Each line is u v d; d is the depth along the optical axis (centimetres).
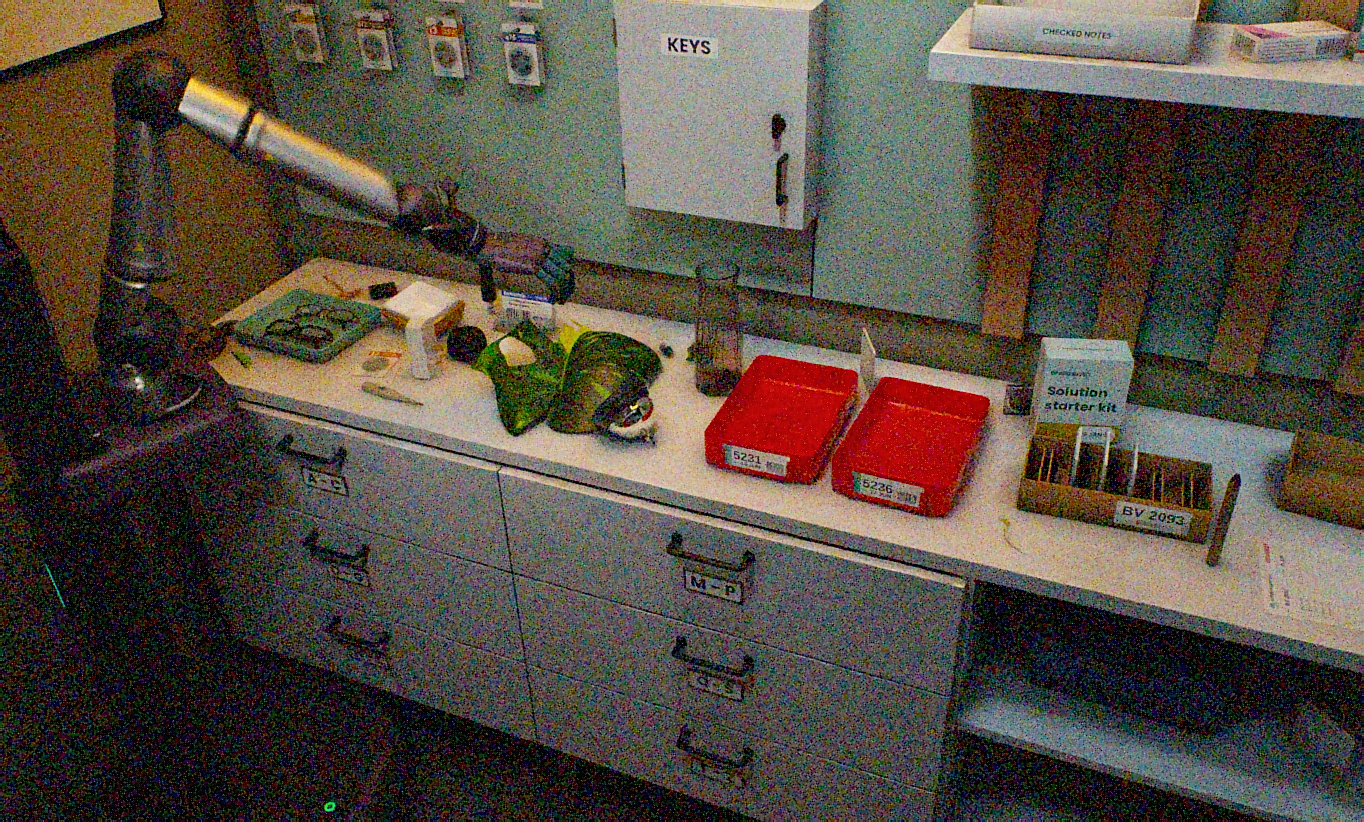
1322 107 119.6
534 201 197.9
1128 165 151.6
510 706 199.8
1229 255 154.5
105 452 153.5
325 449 183.9
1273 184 145.5
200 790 187.9
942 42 136.1
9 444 153.3
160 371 162.6
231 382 188.4
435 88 194.2
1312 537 145.6
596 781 228.2
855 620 155.2
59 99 179.8
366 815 193.8
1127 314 162.1
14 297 140.3
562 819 220.8
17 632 191.7
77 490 151.3
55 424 149.8
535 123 189.5
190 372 168.4
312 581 205.2
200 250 212.5
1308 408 163.0
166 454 157.2
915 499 151.4
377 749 204.7
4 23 167.8
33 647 195.3
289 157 147.2
